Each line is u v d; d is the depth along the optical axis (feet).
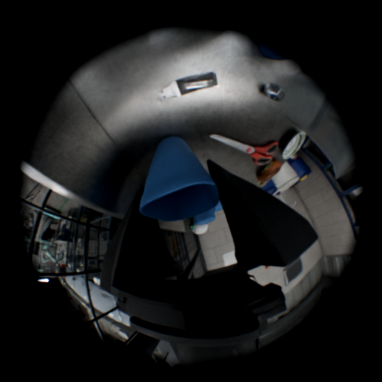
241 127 0.331
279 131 0.336
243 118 0.285
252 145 0.446
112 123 0.186
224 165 0.580
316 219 1.917
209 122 0.299
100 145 0.180
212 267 2.754
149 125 0.255
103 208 0.180
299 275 1.361
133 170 0.380
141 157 0.370
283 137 0.378
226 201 0.179
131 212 0.173
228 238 3.180
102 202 0.178
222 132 0.352
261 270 2.220
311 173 1.995
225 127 0.328
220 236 3.281
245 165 0.627
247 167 0.657
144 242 0.180
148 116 0.223
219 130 0.340
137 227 0.177
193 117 0.270
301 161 1.986
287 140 0.366
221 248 3.050
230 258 2.785
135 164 0.391
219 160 0.526
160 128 0.280
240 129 0.341
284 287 1.419
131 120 0.211
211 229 3.483
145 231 0.198
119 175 0.274
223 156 0.501
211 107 0.239
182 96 0.189
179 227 0.937
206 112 0.257
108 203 0.200
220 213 3.728
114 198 0.230
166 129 0.291
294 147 0.423
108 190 0.210
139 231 0.178
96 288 1.114
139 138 0.286
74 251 1.851
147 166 0.429
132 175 0.365
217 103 0.225
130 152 0.325
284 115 0.226
